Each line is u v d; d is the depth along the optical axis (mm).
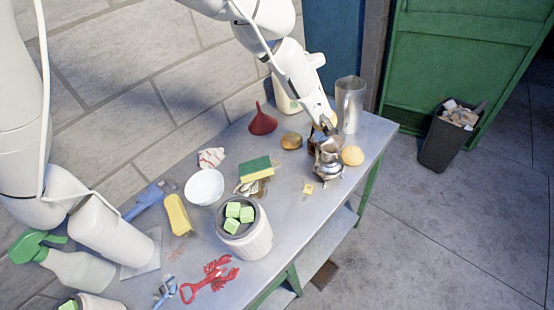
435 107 1496
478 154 1484
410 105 1625
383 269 1080
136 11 435
